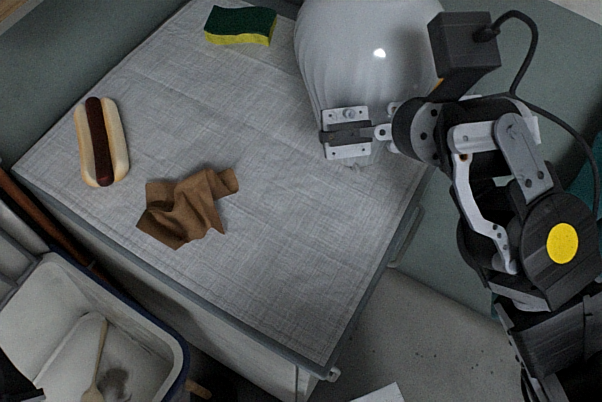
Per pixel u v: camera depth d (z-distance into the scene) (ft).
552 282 0.902
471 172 0.960
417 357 4.275
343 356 4.264
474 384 4.150
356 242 1.818
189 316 2.374
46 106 1.991
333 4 1.378
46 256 2.245
